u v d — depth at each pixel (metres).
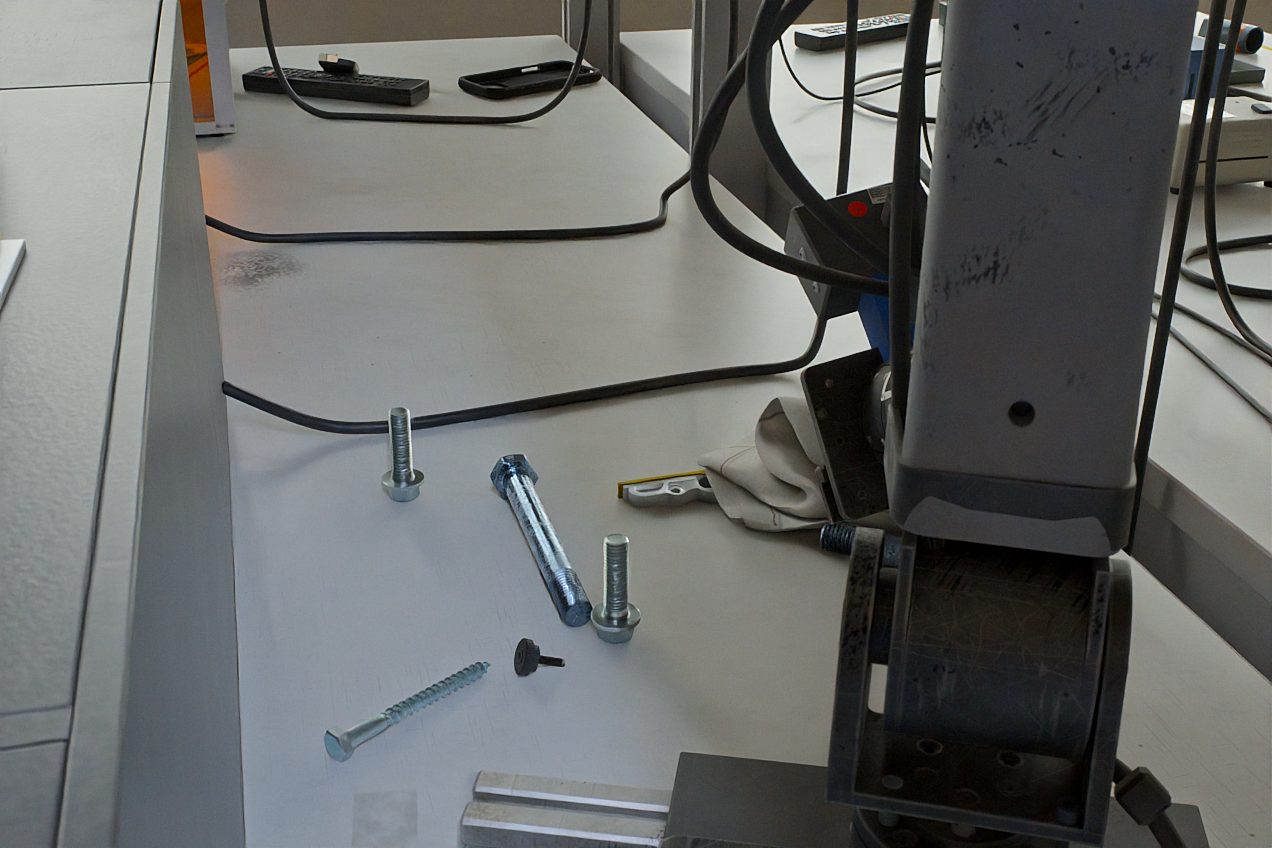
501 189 1.341
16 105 0.571
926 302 0.390
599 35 1.940
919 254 0.489
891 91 1.708
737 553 0.763
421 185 1.350
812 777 0.546
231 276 1.128
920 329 0.392
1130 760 0.614
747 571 0.747
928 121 1.568
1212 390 0.955
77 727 0.223
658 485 0.815
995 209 0.379
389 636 0.691
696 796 0.536
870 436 0.675
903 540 0.400
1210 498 0.822
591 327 1.042
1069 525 0.387
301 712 0.638
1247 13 3.247
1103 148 0.368
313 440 0.876
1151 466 0.864
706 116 0.471
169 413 0.390
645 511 0.802
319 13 2.735
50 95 0.586
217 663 0.496
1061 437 0.384
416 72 1.772
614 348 1.008
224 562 0.631
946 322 0.387
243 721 0.632
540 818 0.533
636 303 1.085
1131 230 0.372
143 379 0.339
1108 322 0.378
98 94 0.588
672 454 0.864
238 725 0.606
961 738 0.414
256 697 0.647
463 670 0.658
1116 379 0.379
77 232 0.433
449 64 1.814
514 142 1.488
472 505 0.806
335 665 0.670
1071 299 0.379
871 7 3.013
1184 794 0.595
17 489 0.291
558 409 0.918
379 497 0.813
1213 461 0.863
